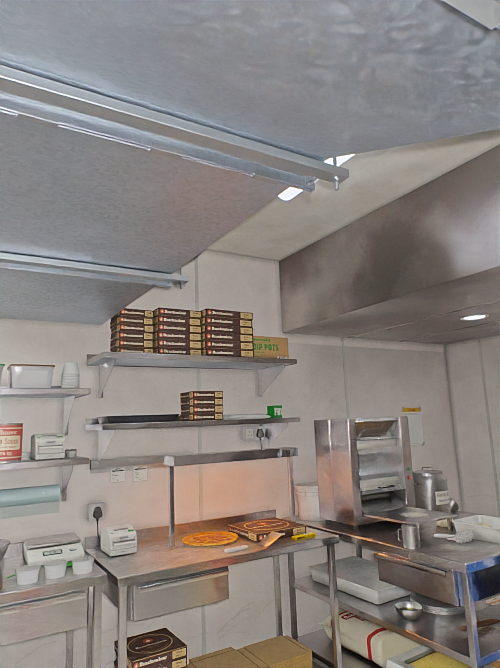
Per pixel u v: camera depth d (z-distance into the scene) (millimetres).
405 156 2232
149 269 1898
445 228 2381
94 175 1179
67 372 2496
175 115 965
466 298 2708
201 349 2830
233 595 3003
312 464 3466
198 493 3000
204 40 618
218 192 1290
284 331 3504
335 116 836
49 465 2331
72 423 2700
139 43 658
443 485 3644
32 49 739
